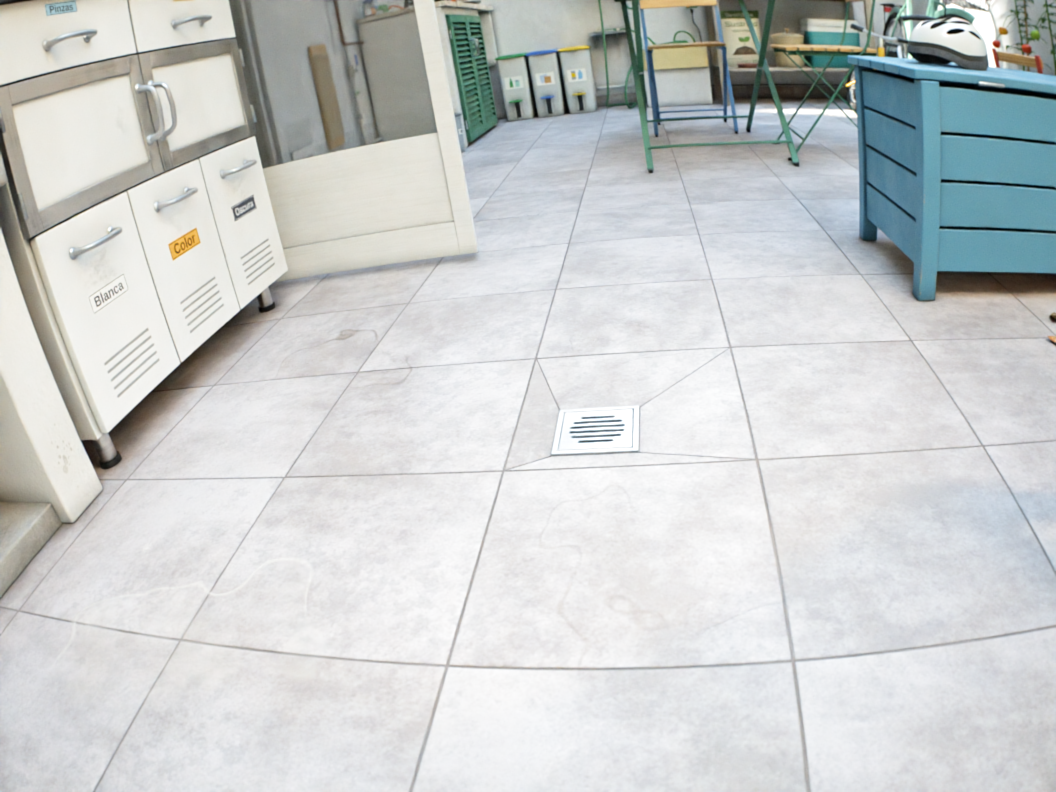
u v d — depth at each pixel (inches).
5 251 33.40
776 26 161.30
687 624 26.47
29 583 34.32
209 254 54.40
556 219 79.68
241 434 46.02
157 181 47.00
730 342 46.52
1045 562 24.24
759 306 50.96
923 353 41.35
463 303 60.13
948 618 23.48
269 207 63.94
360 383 49.70
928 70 39.11
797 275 55.47
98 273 41.21
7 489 39.06
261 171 62.20
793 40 149.20
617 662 25.48
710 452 36.10
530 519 33.78
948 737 19.09
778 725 21.56
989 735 18.54
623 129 137.63
